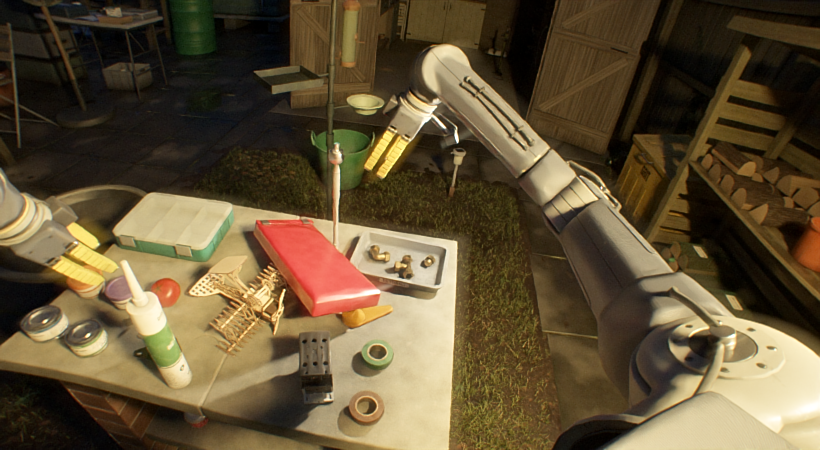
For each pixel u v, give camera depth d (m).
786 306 1.821
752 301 1.846
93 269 0.777
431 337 0.840
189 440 0.942
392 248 1.053
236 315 0.810
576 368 1.751
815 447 0.162
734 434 0.119
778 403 0.168
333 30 1.417
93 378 0.635
